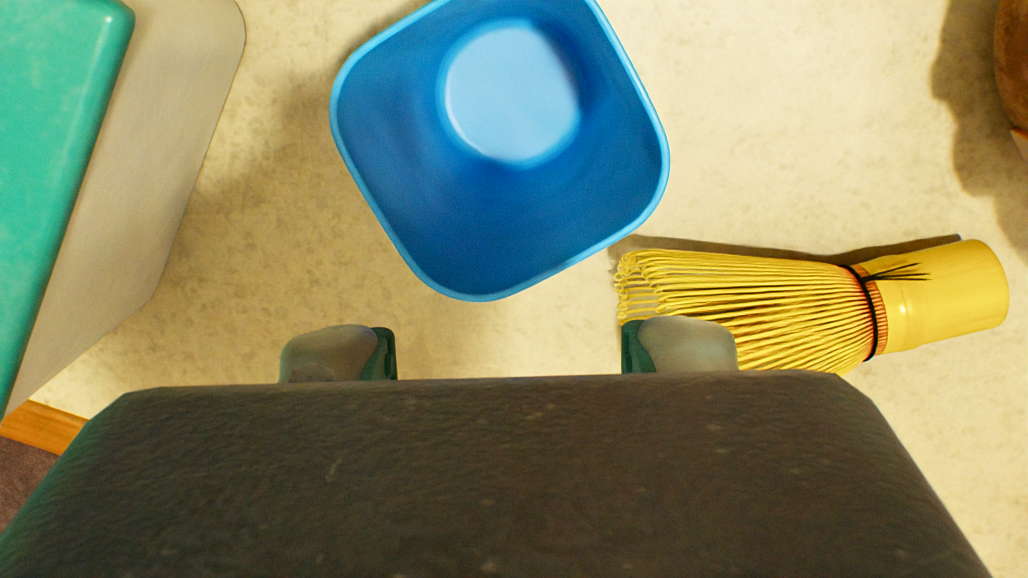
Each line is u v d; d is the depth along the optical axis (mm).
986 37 313
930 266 307
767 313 307
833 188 327
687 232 332
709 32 315
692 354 119
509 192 302
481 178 310
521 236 264
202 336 345
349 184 330
